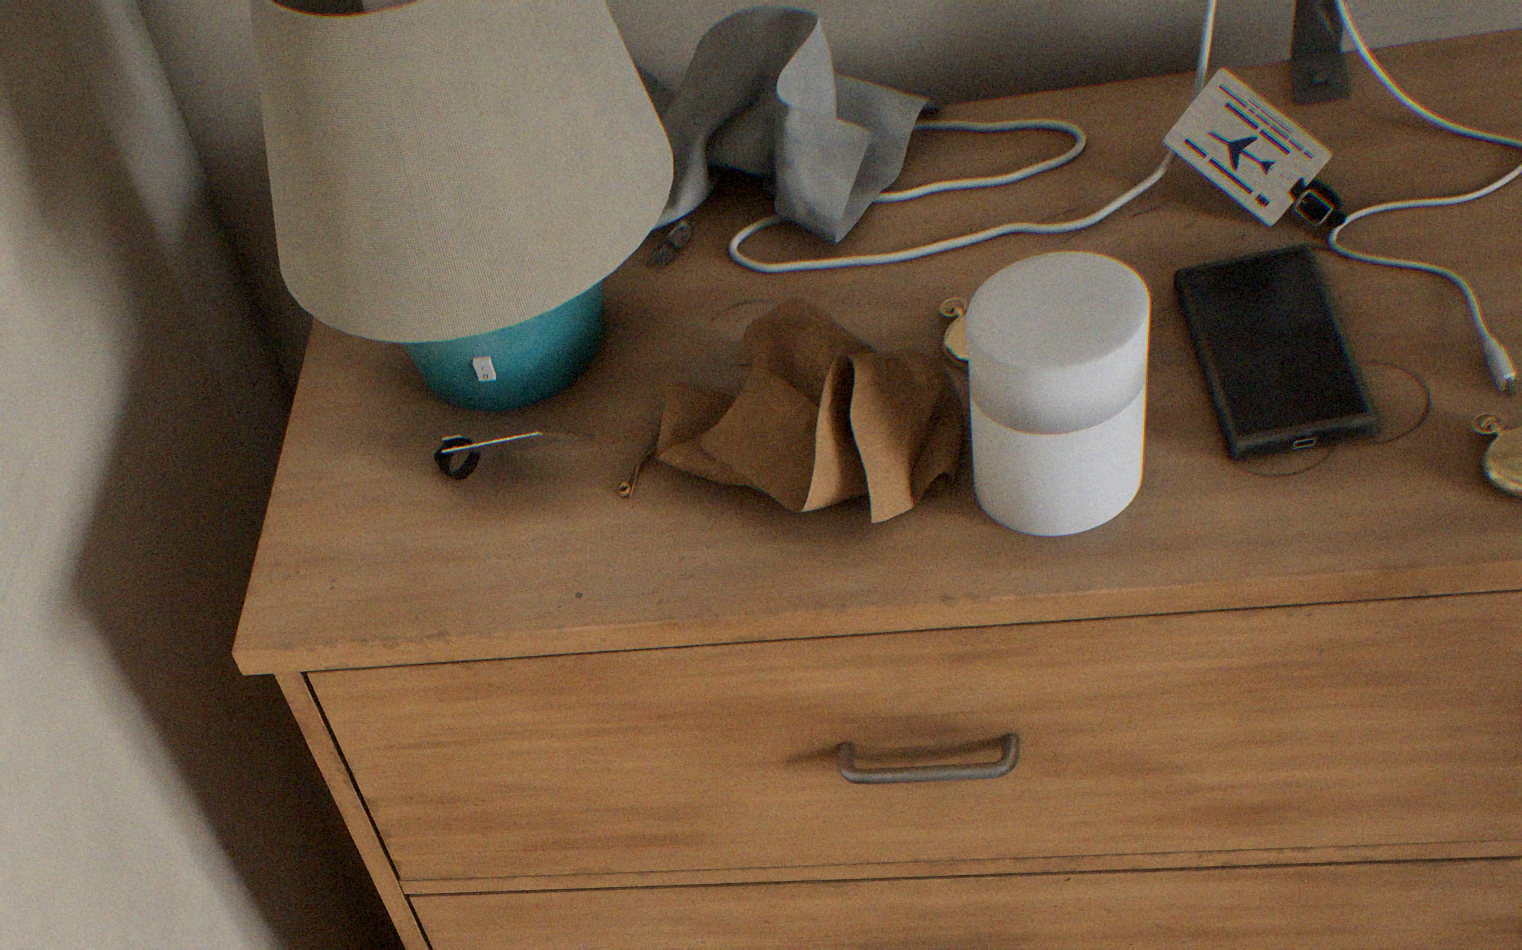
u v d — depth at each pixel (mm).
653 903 1433
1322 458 1104
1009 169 1300
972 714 1218
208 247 1631
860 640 1176
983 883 1361
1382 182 1211
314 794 1843
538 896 1444
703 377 1263
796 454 1163
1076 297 1047
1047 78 1464
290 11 1062
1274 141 1195
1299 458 1108
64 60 1389
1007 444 1081
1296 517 1086
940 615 1122
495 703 1268
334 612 1228
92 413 1417
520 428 1279
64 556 1370
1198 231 1226
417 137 1083
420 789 1354
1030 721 1216
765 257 1312
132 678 1470
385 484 1281
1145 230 1238
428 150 1087
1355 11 1393
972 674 1188
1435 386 1113
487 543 1228
